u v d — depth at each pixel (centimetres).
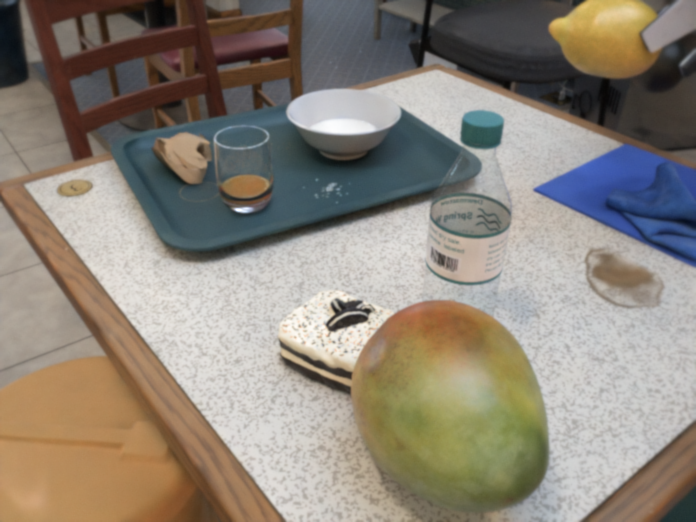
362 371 44.8
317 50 359.8
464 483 39.8
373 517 45.6
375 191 81.6
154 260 69.8
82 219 76.2
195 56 205.0
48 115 285.1
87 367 106.4
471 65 206.4
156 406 53.5
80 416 97.9
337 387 54.6
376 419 42.5
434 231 53.9
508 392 41.2
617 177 85.3
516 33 206.5
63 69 132.5
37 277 191.6
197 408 53.6
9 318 176.8
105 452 92.6
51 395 101.2
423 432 40.4
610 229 75.9
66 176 84.5
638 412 53.6
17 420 97.0
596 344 60.1
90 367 106.4
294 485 47.6
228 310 63.3
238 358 58.0
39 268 195.2
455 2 370.8
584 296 65.8
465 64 208.5
